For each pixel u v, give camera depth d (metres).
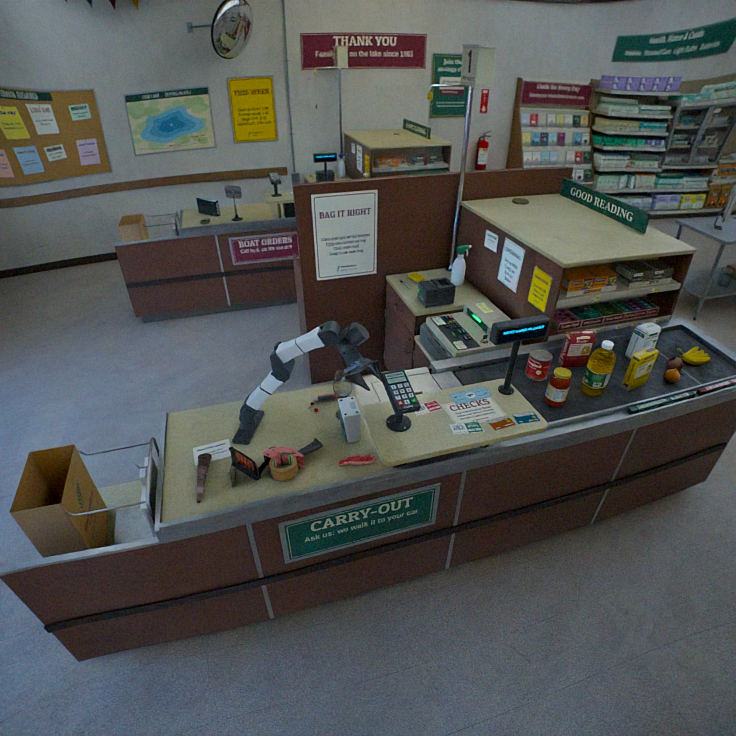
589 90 6.026
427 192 2.978
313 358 3.446
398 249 3.145
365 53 5.152
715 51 6.353
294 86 5.160
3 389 3.525
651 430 2.084
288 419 1.980
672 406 2.020
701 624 2.055
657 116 6.156
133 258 3.956
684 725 1.775
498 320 2.567
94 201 5.201
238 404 2.063
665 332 2.581
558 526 2.331
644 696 1.825
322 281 3.112
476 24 5.278
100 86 4.570
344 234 2.972
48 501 1.813
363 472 1.737
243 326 4.316
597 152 6.383
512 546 2.303
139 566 1.595
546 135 6.116
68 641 1.734
